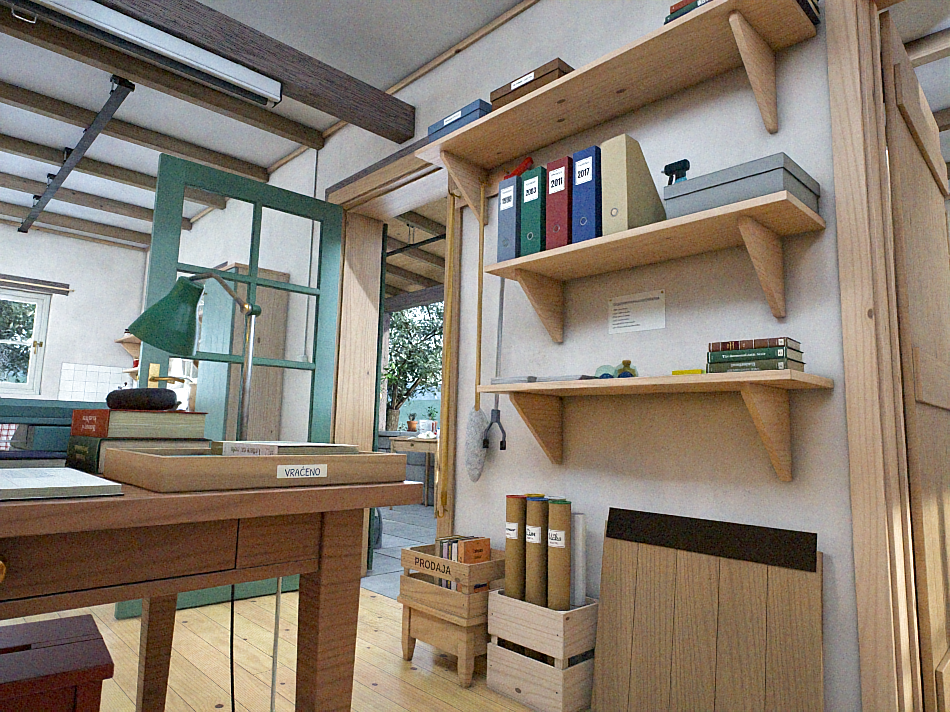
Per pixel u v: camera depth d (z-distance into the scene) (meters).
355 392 3.445
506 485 2.314
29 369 5.594
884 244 1.564
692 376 1.503
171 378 2.698
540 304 2.119
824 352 1.568
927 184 1.987
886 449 1.448
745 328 1.721
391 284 7.629
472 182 2.501
